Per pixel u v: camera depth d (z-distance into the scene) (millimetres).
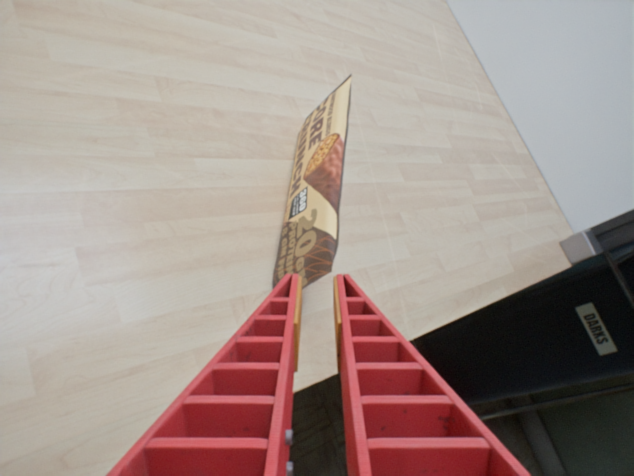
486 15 791
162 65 334
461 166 574
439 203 499
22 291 216
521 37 754
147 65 325
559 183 734
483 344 1332
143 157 290
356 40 545
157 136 304
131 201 272
